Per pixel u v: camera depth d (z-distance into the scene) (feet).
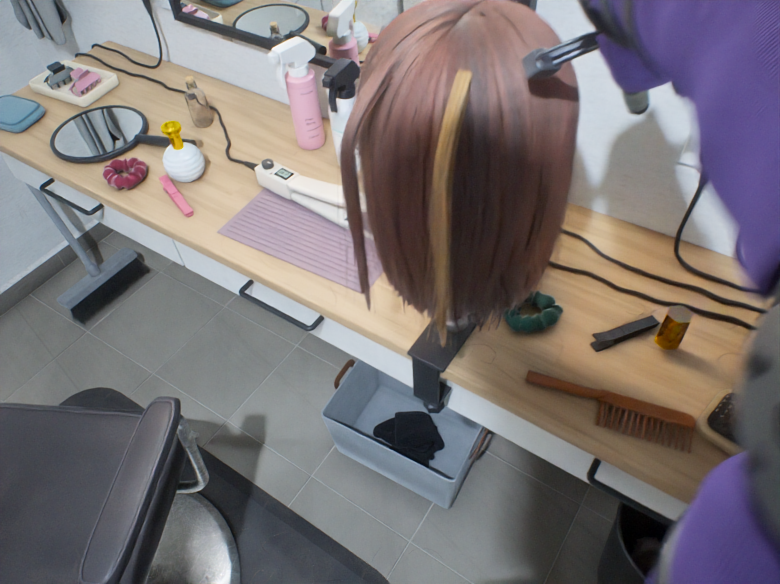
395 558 4.805
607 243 3.260
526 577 4.661
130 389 5.990
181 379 6.027
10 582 3.310
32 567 3.354
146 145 4.102
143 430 3.114
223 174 3.854
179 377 6.044
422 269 2.027
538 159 1.876
